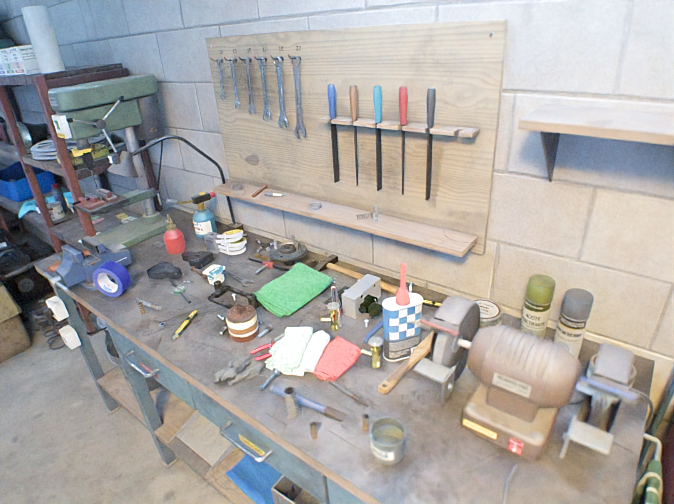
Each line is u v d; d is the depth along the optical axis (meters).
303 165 1.493
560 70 0.921
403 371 1.025
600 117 0.814
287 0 1.280
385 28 1.106
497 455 0.849
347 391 1.017
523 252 1.151
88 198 1.726
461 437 0.894
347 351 1.101
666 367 1.032
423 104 1.130
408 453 0.869
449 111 1.095
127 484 1.781
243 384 1.073
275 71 1.395
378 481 0.819
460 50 1.014
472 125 1.073
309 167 1.479
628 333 1.060
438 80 1.078
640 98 0.853
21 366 2.492
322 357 1.095
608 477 0.783
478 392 0.923
